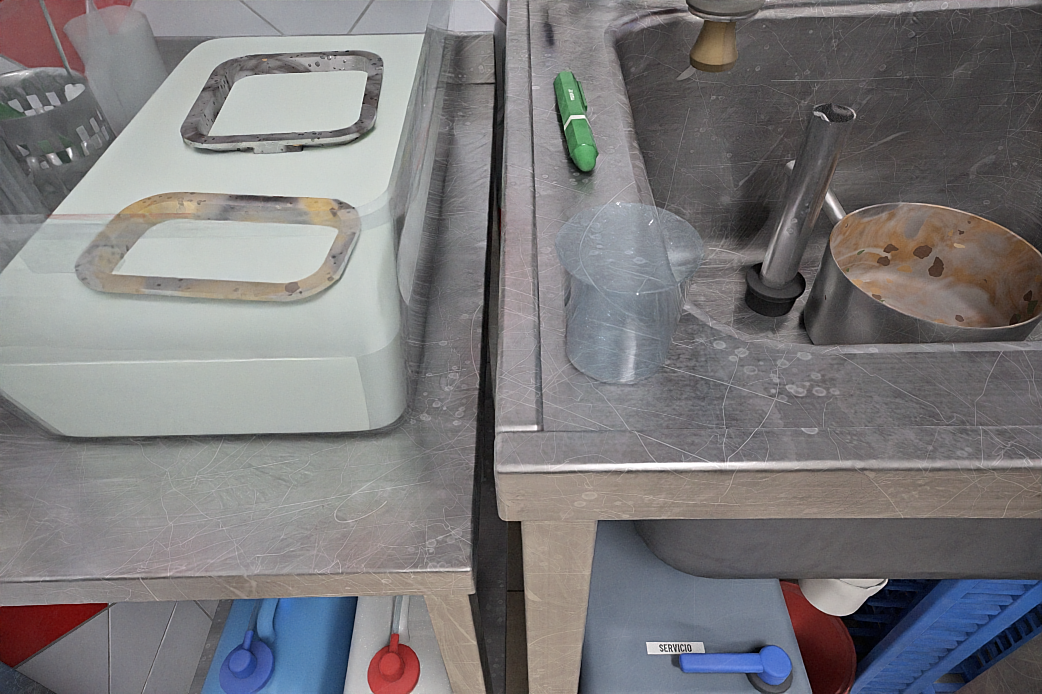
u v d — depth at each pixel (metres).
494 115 0.778
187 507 0.421
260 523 0.411
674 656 0.578
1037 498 0.287
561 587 0.390
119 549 0.403
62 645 0.730
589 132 0.445
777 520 0.452
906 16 0.640
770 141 0.729
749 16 0.525
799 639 1.006
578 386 0.311
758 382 0.309
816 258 0.820
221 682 0.674
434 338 0.520
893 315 0.618
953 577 0.530
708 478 0.277
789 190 0.664
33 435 0.465
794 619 0.993
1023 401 0.298
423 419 0.464
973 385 0.305
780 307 0.746
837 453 0.275
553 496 0.288
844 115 0.620
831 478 0.277
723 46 0.550
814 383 0.308
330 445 0.451
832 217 0.730
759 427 0.291
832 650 0.937
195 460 0.446
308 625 0.746
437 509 0.414
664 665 0.573
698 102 0.697
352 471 0.436
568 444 0.282
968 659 1.027
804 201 0.656
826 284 0.684
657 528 0.508
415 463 0.439
